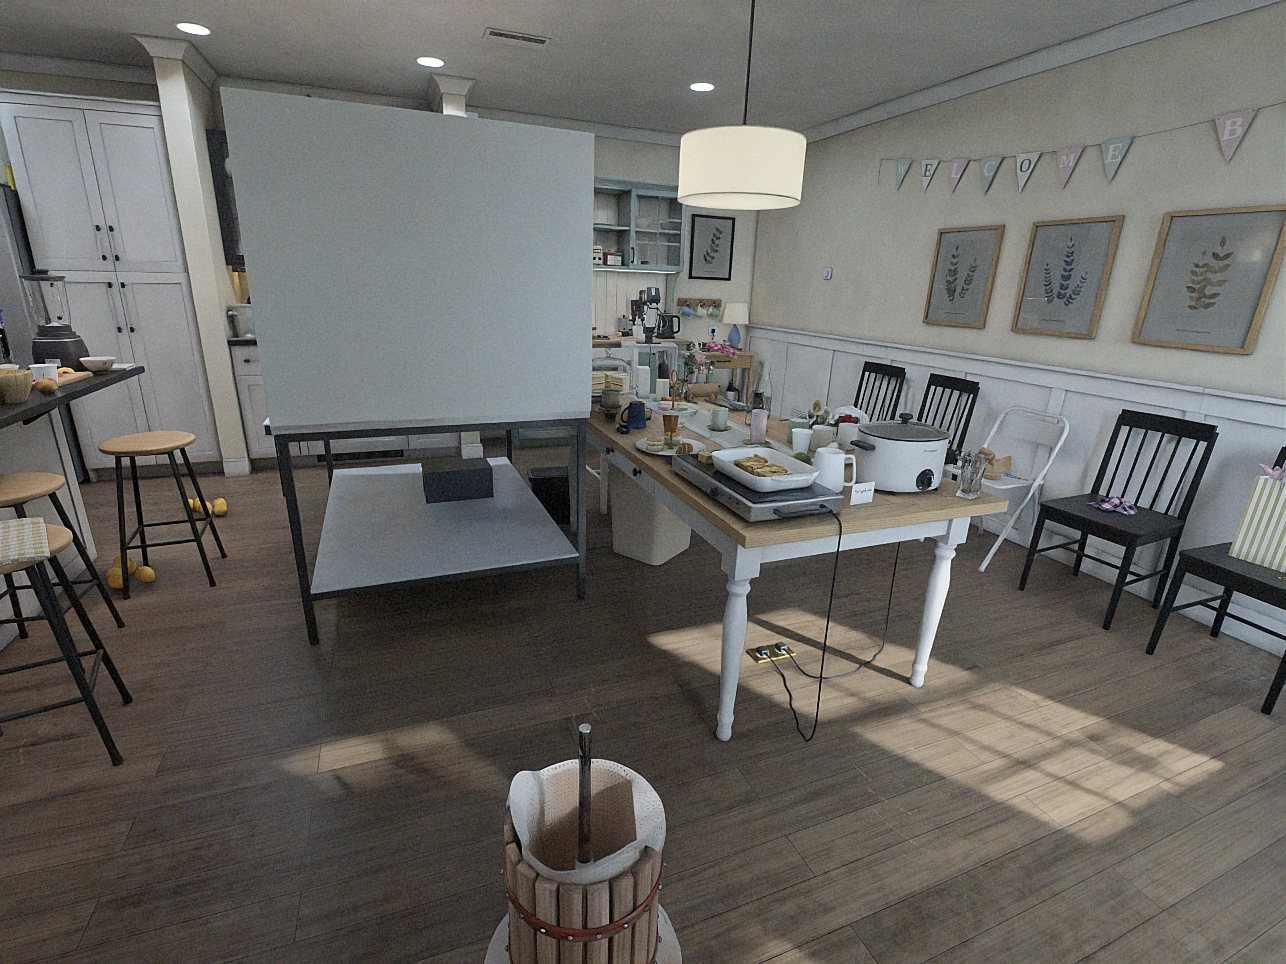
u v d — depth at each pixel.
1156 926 1.335
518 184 2.058
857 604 2.729
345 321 1.979
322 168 1.827
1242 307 2.437
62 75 3.659
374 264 1.962
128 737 1.780
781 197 2.122
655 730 1.908
